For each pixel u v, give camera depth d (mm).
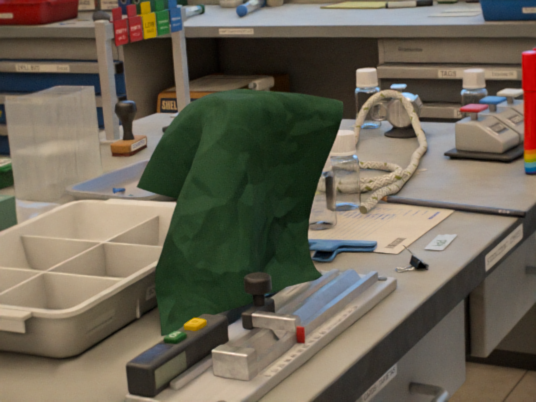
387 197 1335
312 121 1043
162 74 3665
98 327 965
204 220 981
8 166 1546
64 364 937
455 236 1201
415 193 1381
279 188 1051
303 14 3424
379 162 1498
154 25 1839
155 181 1062
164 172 1059
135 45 3530
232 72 3779
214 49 3924
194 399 831
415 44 3046
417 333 1015
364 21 3148
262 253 1031
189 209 988
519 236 1258
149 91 3610
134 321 1022
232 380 859
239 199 994
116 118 1780
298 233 1081
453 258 1135
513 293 1365
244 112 1010
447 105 3038
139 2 3719
